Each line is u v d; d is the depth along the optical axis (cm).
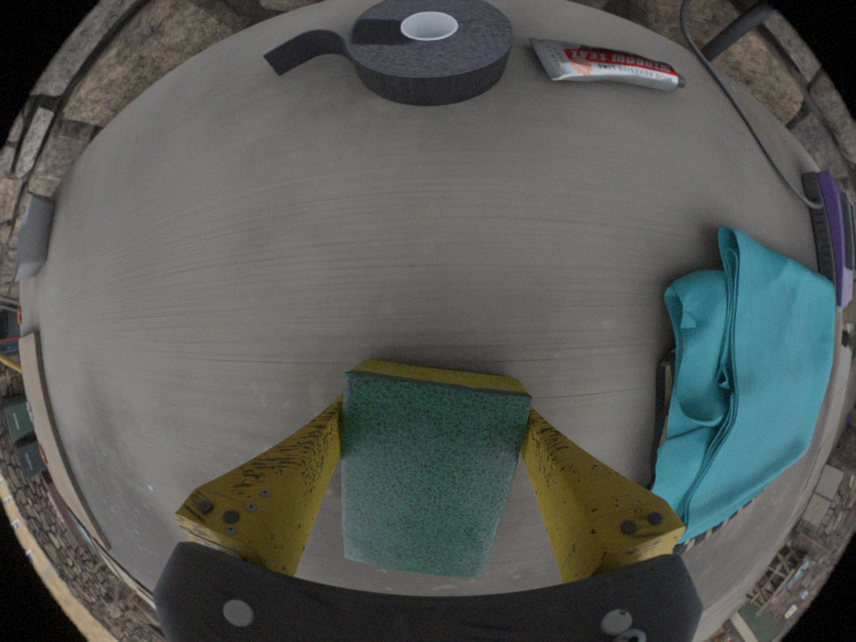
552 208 13.4
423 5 9.8
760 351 11.8
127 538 18.3
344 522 11.7
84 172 13.6
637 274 13.5
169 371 14.8
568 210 13.3
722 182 12.5
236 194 13.7
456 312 14.0
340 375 14.4
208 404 14.9
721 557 15.6
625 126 12.6
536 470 9.9
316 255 13.9
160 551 17.5
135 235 14.1
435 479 11.3
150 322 14.6
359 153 13.4
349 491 11.6
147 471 16.0
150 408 15.2
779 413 12.0
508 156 13.2
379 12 9.9
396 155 13.3
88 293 14.7
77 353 15.5
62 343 15.6
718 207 12.8
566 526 6.7
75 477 18.6
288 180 13.6
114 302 14.6
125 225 14.0
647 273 13.5
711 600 17.0
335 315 14.1
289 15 12.1
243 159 13.5
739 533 15.3
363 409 11.2
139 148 13.4
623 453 14.4
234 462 15.2
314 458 8.9
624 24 11.4
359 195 13.6
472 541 11.4
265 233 13.9
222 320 14.4
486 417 10.9
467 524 11.4
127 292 14.5
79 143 15.9
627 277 13.5
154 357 14.8
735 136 11.9
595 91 12.5
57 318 15.4
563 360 14.0
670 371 13.7
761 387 11.8
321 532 15.5
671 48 11.3
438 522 11.4
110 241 14.2
